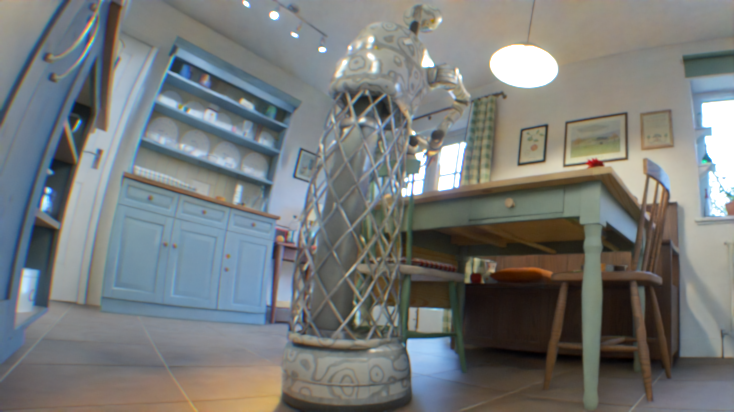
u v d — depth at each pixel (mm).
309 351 701
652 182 2454
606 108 2691
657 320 1499
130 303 1066
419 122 3388
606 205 1204
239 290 1872
